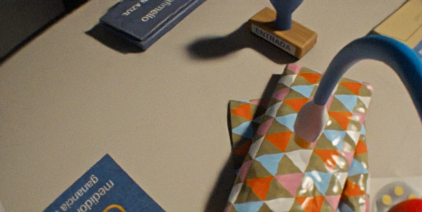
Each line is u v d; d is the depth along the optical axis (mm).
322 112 111
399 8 319
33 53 328
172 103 274
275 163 207
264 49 306
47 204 224
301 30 294
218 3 353
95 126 265
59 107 279
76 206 223
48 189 231
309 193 193
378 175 225
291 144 213
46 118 273
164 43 319
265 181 201
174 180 234
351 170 211
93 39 332
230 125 259
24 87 298
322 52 301
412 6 320
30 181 236
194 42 317
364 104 233
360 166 212
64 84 296
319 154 207
